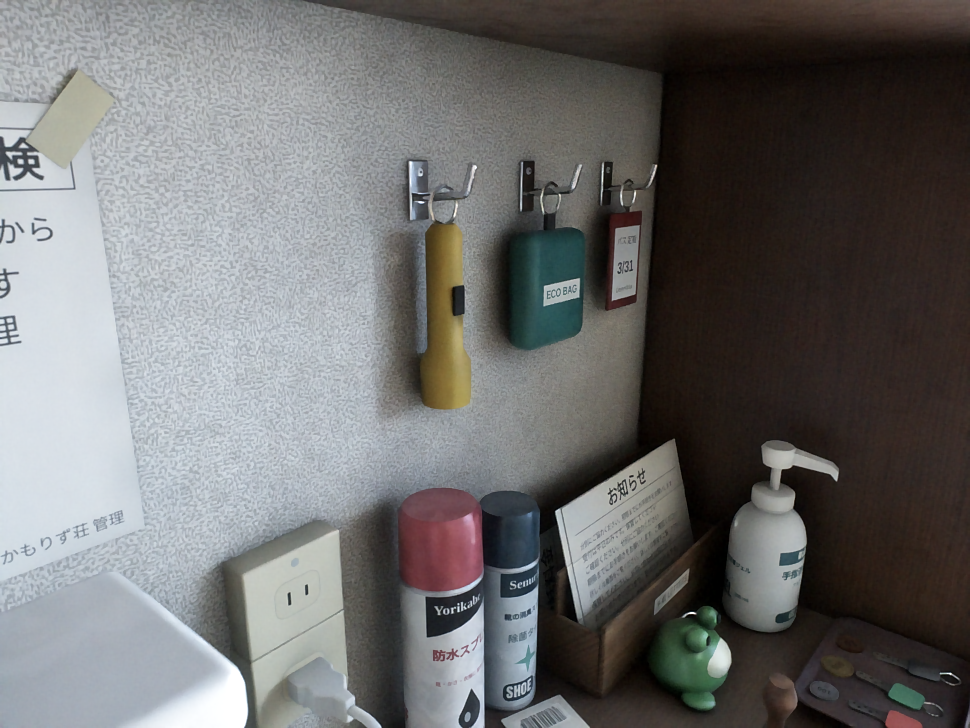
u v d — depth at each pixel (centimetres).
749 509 68.0
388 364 49.2
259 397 41.8
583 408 70.7
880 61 58.1
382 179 45.7
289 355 42.8
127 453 36.2
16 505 32.7
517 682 57.6
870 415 64.4
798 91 62.5
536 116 56.5
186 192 36.2
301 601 44.3
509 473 63.0
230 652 43.6
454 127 49.8
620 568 66.0
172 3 33.9
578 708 58.7
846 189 61.7
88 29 31.4
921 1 36.9
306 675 44.5
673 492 74.5
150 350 36.3
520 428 63.0
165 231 35.7
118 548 37.0
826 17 41.2
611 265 64.5
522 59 53.9
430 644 48.7
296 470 44.9
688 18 42.0
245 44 37.1
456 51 48.6
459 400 49.3
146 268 35.3
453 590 47.7
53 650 24.2
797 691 59.4
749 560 66.8
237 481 41.7
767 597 66.9
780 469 66.4
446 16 42.3
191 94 35.4
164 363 37.0
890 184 59.5
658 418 78.6
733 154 67.3
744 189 67.3
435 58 47.2
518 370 61.1
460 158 50.8
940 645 64.7
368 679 53.8
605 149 65.0
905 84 57.4
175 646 24.4
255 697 43.0
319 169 42.0
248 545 43.1
